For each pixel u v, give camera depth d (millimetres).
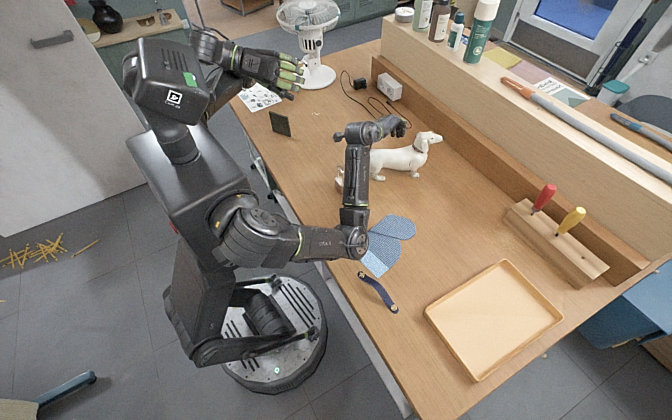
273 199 2311
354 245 845
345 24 3891
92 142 2044
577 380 1581
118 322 1808
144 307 1855
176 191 644
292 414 1523
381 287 910
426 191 1162
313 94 1538
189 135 664
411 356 833
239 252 620
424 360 827
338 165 1251
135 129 2129
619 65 2722
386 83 1438
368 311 907
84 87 1832
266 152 1306
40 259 2066
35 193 2073
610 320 1134
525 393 1552
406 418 1342
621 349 1662
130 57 554
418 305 913
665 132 2455
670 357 1532
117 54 2951
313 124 1404
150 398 1580
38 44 1583
